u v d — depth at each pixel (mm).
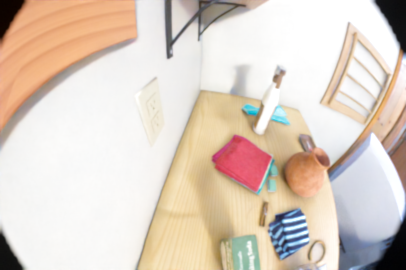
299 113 639
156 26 167
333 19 235
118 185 159
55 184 61
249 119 566
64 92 65
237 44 520
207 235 265
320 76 485
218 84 698
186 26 195
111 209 140
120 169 162
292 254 198
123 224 166
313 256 176
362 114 480
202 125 527
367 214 344
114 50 107
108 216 132
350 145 704
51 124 58
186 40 328
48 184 53
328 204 280
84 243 79
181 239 255
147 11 129
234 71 625
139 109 187
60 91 61
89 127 102
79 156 91
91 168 108
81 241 75
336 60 378
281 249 214
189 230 273
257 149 410
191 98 551
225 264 177
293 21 352
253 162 377
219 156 408
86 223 91
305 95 597
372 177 387
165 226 275
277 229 253
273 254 214
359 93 408
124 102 152
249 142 426
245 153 399
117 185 156
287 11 328
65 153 74
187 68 405
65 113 71
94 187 112
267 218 287
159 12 157
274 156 431
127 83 149
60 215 59
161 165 328
